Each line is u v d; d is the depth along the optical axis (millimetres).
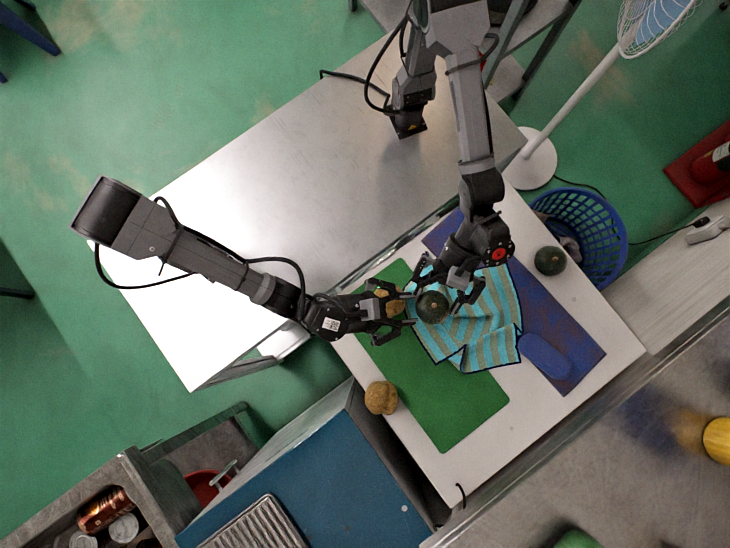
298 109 957
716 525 385
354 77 960
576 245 1726
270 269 904
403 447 1423
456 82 556
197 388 877
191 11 1961
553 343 901
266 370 1728
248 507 782
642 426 398
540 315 909
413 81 764
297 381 1722
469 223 665
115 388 1718
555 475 391
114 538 942
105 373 1726
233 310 891
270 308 633
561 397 888
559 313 909
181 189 929
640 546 383
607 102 1899
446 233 934
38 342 1744
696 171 1794
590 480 391
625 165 1856
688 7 794
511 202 948
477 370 889
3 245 1802
